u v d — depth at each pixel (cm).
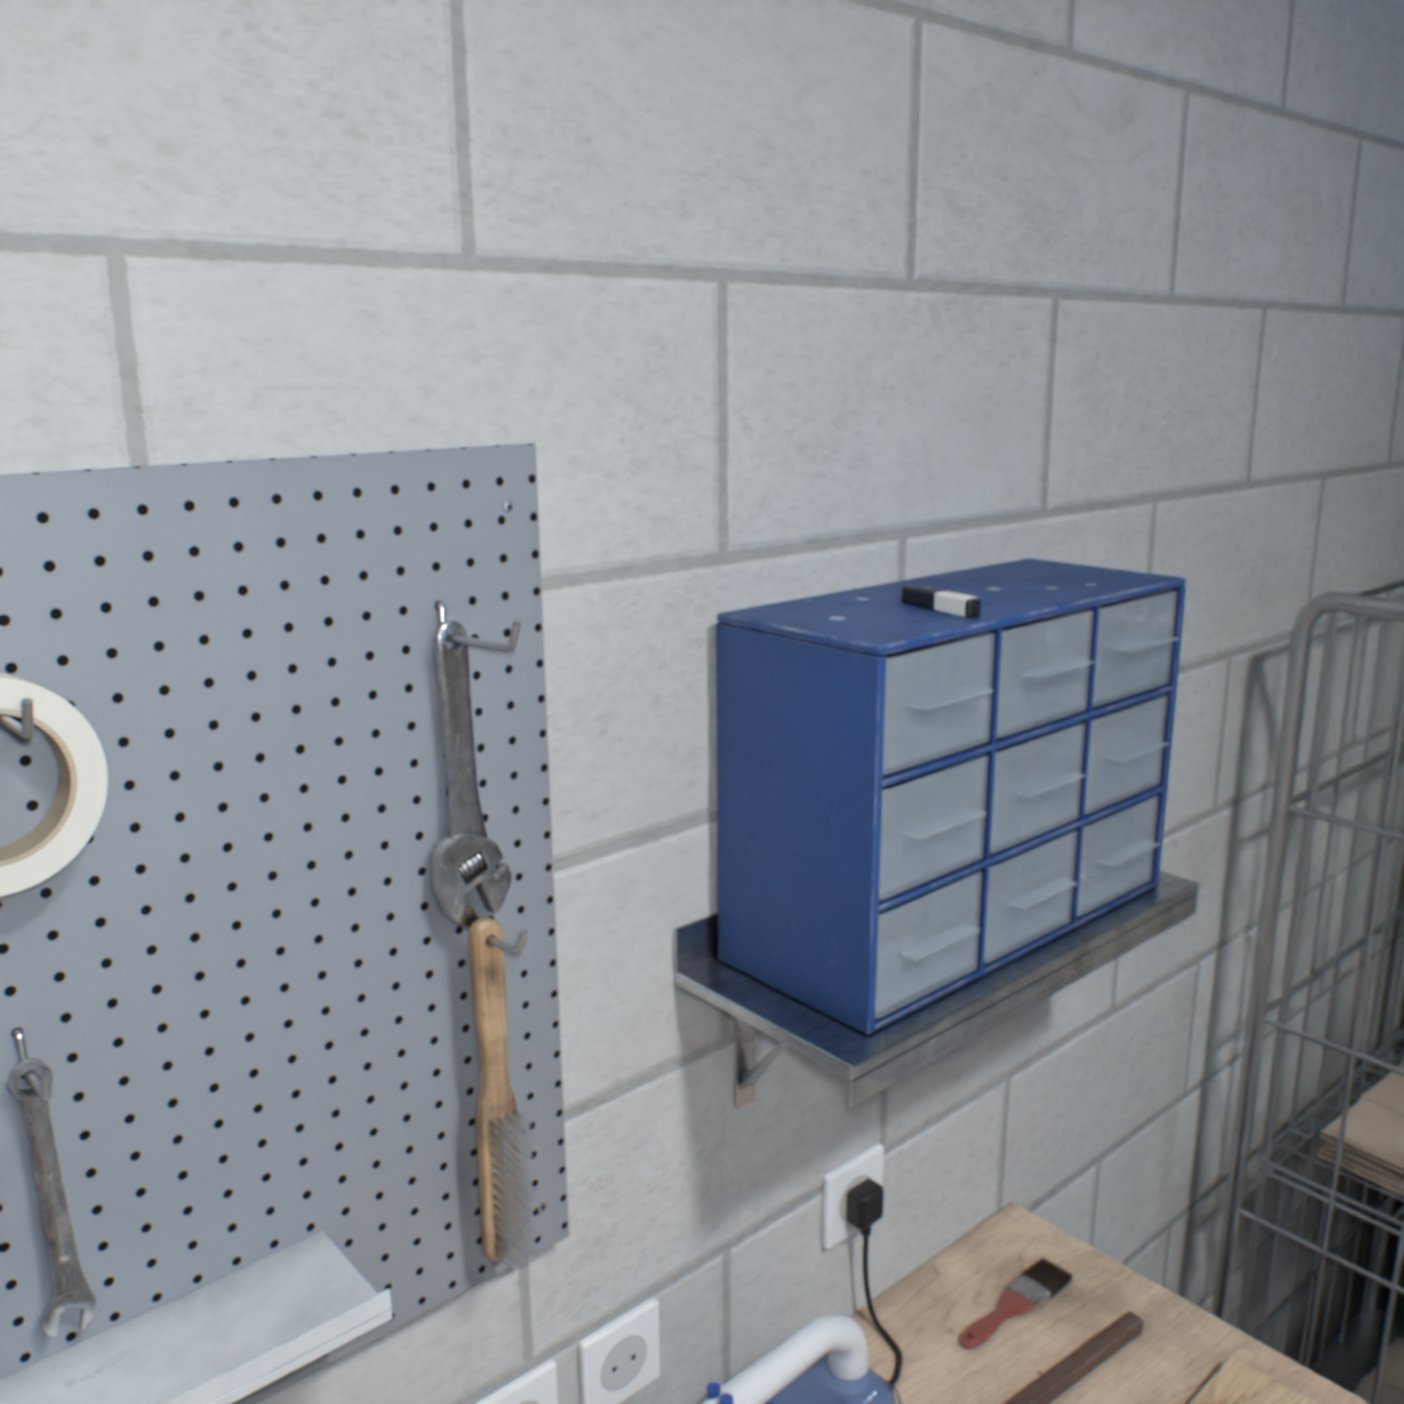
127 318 68.1
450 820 83.0
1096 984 154.4
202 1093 77.0
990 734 98.3
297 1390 88.6
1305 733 181.7
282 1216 82.4
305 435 75.9
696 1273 114.9
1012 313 118.6
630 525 93.5
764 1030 97.4
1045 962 106.0
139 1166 75.2
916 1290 135.7
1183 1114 179.0
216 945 75.8
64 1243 70.9
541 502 88.0
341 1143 84.3
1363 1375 216.3
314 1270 80.8
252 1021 78.3
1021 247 117.6
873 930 92.4
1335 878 200.4
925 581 112.4
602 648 94.0
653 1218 109.6
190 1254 78.5
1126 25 121.9
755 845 100.5
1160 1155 176.6
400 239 77.5
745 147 93.9
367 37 73.7
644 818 100.0
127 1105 74.0
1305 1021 180.9
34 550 65.1
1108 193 125.1
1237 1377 120.9
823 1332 110.7
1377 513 184.1
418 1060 87.2
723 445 98.0
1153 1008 166.1
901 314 108.5
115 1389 71.2
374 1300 76.4
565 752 93.6
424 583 80.5
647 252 89.9
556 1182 97.9
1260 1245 210.2
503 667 85.7
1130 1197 172.7
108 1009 72.2
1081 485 131.6
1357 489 177.8
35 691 63.2
